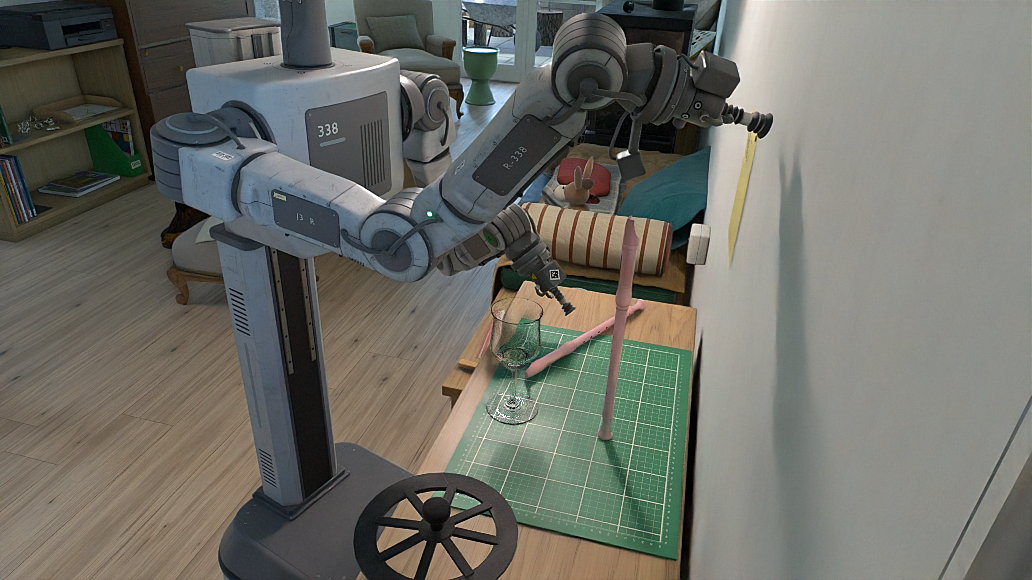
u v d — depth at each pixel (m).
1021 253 0.169
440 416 2.220
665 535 0.802
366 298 2.878
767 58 0.894
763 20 1.057
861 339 0.288
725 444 0.672
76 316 2.658
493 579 0.634
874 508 0.241
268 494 1.511
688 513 0.943
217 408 2.208
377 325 2.693
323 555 1.407
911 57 0.284
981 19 0.218
